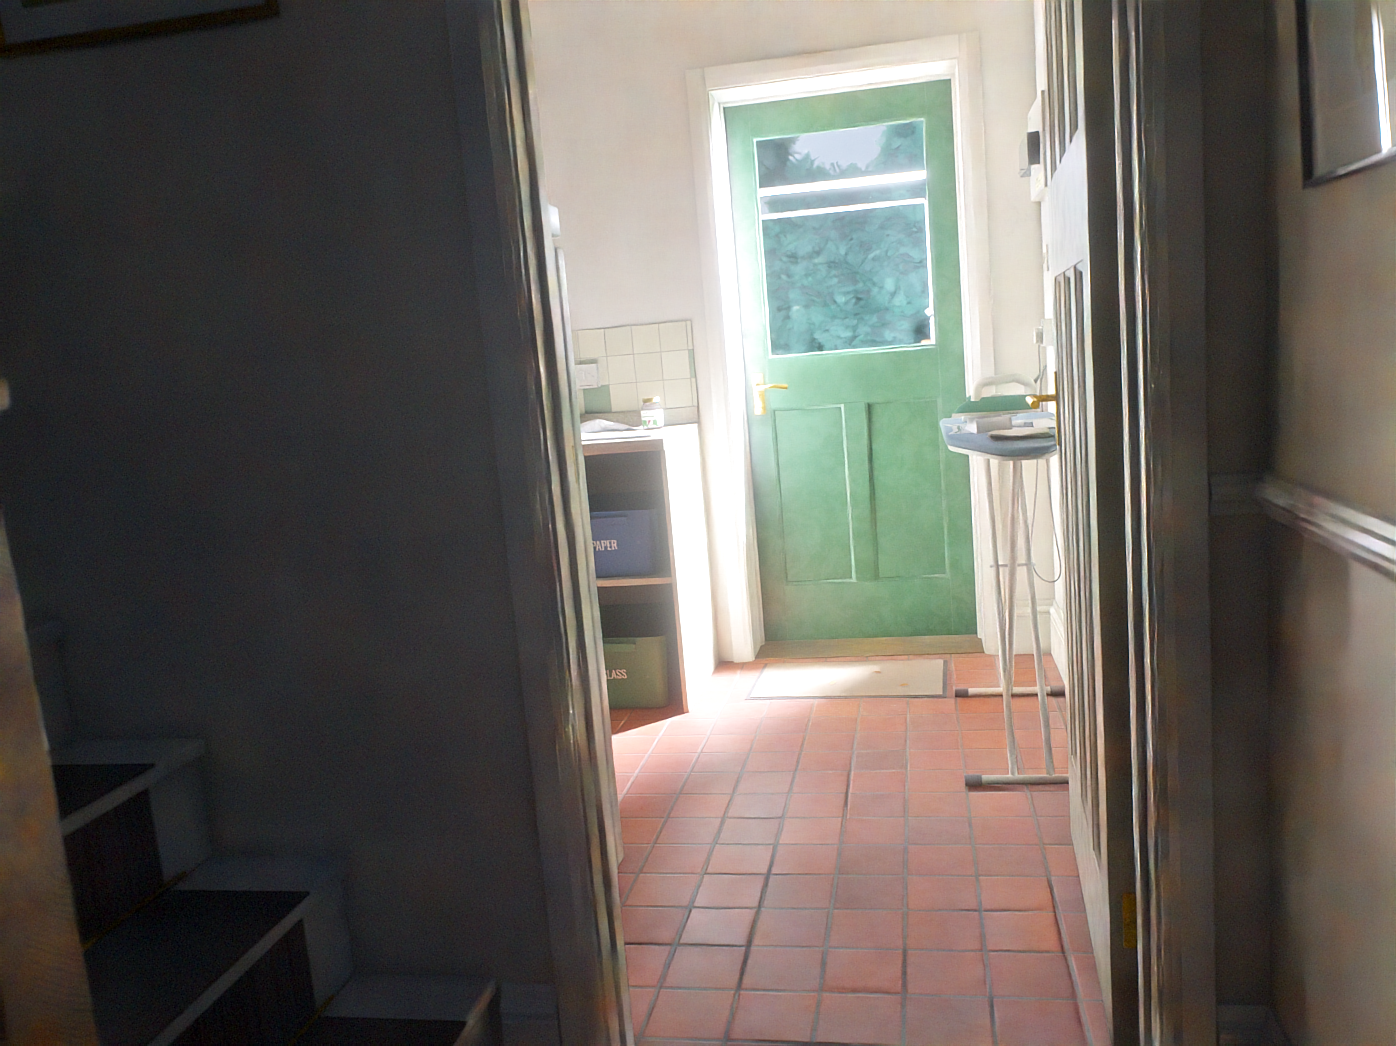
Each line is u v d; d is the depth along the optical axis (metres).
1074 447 2.075
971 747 3.131
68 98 1.670
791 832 2.686
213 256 1.670
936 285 4.061
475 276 1.602
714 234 3.935
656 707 3.707
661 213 3.969
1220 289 1.428
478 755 1.728
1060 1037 1.833
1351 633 1.192
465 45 1.530
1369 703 1.153
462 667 1.708
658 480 4.133
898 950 2.133
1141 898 1.623
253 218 1.649
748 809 2.840
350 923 1.820
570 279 4.068
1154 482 1.471
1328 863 1.302
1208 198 1.413
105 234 1.696
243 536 1.739
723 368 4.005
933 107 3.963
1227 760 1.524
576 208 4.021
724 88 3.860
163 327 1.704
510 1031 1.774
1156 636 1.503
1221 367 1.443
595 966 1.740
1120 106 1.455
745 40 3.821
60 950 0.919
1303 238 1.272
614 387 4.098
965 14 3.682
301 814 1.803
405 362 1.643
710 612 4.086
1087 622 1.907
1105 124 1.543
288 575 1.736
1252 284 1.420
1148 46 1.386
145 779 1.666
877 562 4.275
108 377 1.735
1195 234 1.403
